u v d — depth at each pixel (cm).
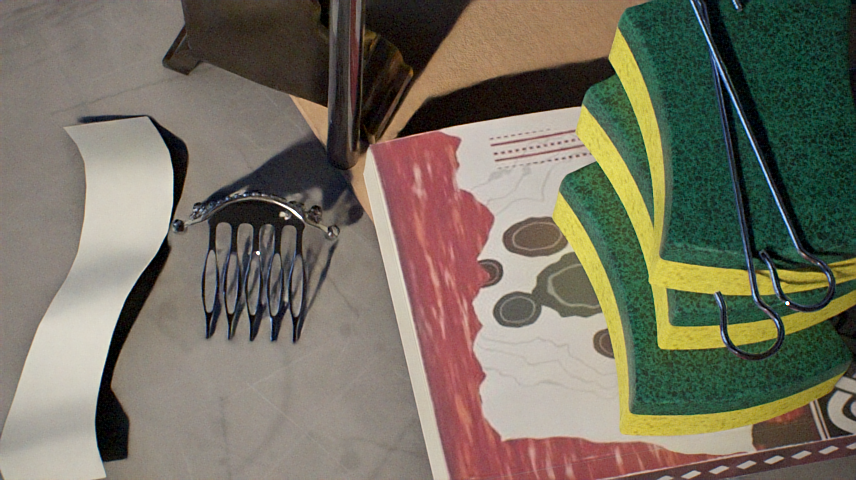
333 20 64.6
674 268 60.4
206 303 69.4
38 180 71.5
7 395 67.4
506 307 67.0
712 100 61.6
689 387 63.2
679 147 60.7
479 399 65.6
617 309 65.3
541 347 66.5
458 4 75.6
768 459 66.2
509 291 67.3
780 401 64.5
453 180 69.0
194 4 69.8
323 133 72.5
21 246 70.2
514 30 75.1
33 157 71.9
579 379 66.2
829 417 66.2
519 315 66.9
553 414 65.6
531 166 69.4
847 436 65.9
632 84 63.8
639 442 65.4
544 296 67.3
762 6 63.2
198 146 72.5
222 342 68.7
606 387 66.1
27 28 74.6
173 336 68.8
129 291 68.1
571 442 65.2
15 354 68.2
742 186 60.3
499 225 68.3
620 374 65.6
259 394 67.9
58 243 70.3
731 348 57.9
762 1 63.3
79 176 71.6
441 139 69.8
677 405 63.2
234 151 72.4
